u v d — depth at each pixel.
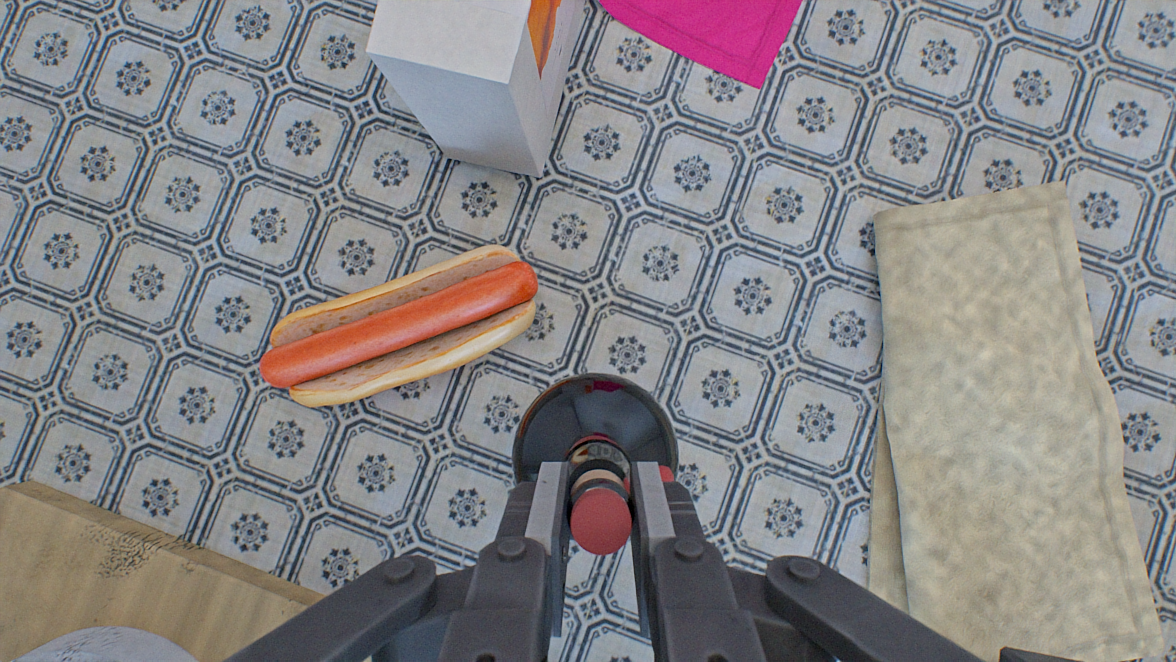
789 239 0.282
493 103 0.206
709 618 0.076
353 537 0.278
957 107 0.284
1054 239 0.269
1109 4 0.285
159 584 0.262
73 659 0.239
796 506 0.273
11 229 0.293
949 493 0.261
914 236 0.266
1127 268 0.276
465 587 0.099
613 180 0.286
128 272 0.290
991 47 0.286
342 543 0.278
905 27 0.287
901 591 0.266
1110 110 0.282
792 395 0.277
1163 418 0.271
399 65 0.193
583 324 0.282
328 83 0.294
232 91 0.295
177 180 0.292
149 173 0.293
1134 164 0.280
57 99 0.297
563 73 0.279
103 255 0.291
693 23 0.289
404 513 0.278
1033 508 0.261
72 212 0.293
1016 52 0.285
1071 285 0.268
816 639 0.084
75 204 0.293
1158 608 0.266
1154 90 0.282
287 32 0.296
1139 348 0.274
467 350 0.253
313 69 0.294
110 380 0.286
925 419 0.261
